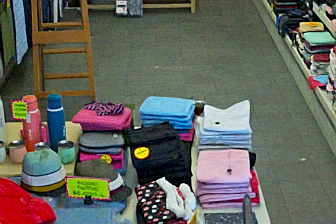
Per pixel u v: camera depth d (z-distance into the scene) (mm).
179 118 3745
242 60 7707
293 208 4714
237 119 3711
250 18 9377
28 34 6777
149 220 2960
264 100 6572
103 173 3242
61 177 3301
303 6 8105
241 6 10005
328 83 5688
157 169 3375
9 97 6736
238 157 3389
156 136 3444
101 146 3503
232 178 3211
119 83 7069
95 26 9113
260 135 5829
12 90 6915
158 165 3340
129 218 3175
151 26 9083
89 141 3548
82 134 3787
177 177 3352
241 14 9583
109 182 3236
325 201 4799
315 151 5531
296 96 6657
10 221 2881
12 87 6995
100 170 3249
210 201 3274
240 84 6991
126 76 7266
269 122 6082
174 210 2988
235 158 3367
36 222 2937
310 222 4549
